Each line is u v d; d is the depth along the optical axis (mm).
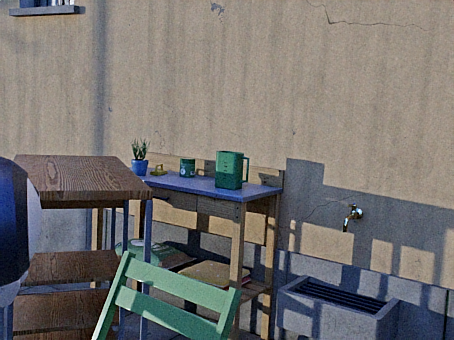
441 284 2413
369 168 2556
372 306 2444
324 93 2658
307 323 2432
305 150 2741
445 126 2350
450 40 2315
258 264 2924
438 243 2405
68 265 2544
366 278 2577
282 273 2842
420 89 2398
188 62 3131
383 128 2504
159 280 1529
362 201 2589
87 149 3691
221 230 3088
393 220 2511
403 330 2497
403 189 2473
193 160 3009
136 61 3366
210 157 3093
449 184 2359
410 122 2432
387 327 2352
